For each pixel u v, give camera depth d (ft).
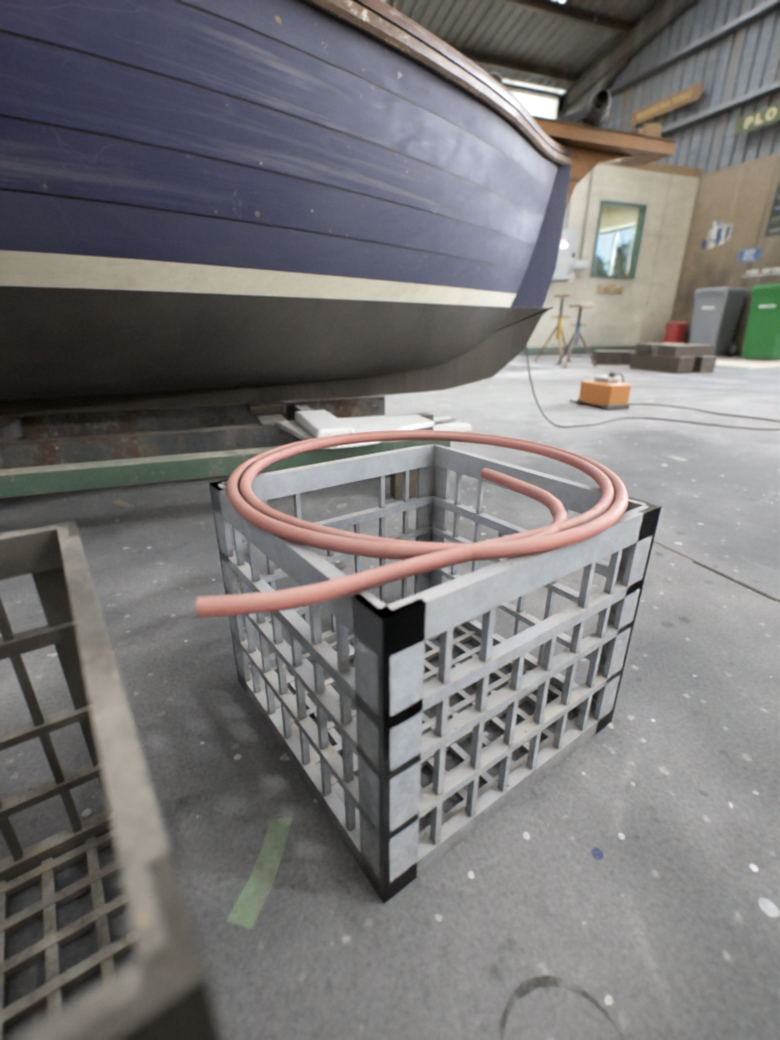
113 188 2.379
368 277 3.893
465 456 2.207
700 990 1.159
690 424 7.592
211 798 1.626
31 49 1.953
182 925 0.395
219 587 2.918
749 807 1.597
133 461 3.508
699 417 8.152
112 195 2.396
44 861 1.400
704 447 6.196
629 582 1.620
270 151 2.736
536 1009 1.127
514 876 1.398
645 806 1.600
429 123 3.451
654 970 1.195
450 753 1.796
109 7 2.027
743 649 2.369
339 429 3.876
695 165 24.241
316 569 1.183
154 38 2.161
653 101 25.779
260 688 1.989
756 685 2.134
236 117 2.527
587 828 1.530
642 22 25.194
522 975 1.186
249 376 4.470
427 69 3.231
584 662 2.277
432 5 23.861
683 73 24.204
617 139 5.501
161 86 2.261
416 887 1.370
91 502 4.291
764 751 1.805
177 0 2.157
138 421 5.626
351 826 1.444
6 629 1.170
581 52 27.771
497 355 6.117
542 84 30.270
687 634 2.482
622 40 26.351
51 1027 0.338
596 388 8.955
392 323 4.581
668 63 24.510
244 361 4.033
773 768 1.737
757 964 1.206
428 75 3.259
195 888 1.367
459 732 1.282
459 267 4.682
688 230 24.179
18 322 2.710
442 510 2.457
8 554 1.116
